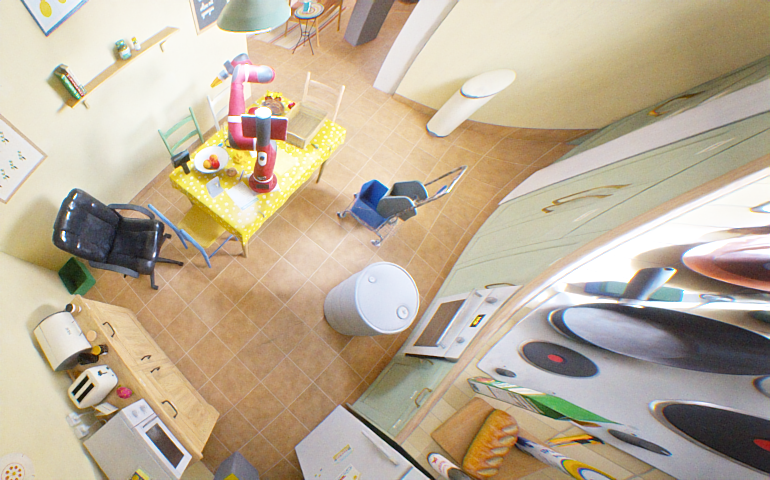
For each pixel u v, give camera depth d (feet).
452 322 3.667
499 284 3.508
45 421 3.498
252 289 7.246
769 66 4.644
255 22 2.470
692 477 2.514
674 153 3.966
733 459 2.514
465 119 6.211
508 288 3.313
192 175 5.894
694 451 2.546
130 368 4.731
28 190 5.747
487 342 2.999
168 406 4.728
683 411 2.592
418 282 6.010
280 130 3.776
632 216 3.346
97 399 4.323
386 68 7.223
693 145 3.942
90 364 4.906
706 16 4.849
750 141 3.578
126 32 4.436
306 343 6.470
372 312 4.174
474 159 6.367
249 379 6.588
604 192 3.926
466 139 6.604
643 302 2.858
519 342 2.903
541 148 6.024
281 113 5.666
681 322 2.713
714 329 2.662
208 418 5.683
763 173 3.071
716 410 2.580
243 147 4.477
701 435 2.550
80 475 3.122
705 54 5.007
